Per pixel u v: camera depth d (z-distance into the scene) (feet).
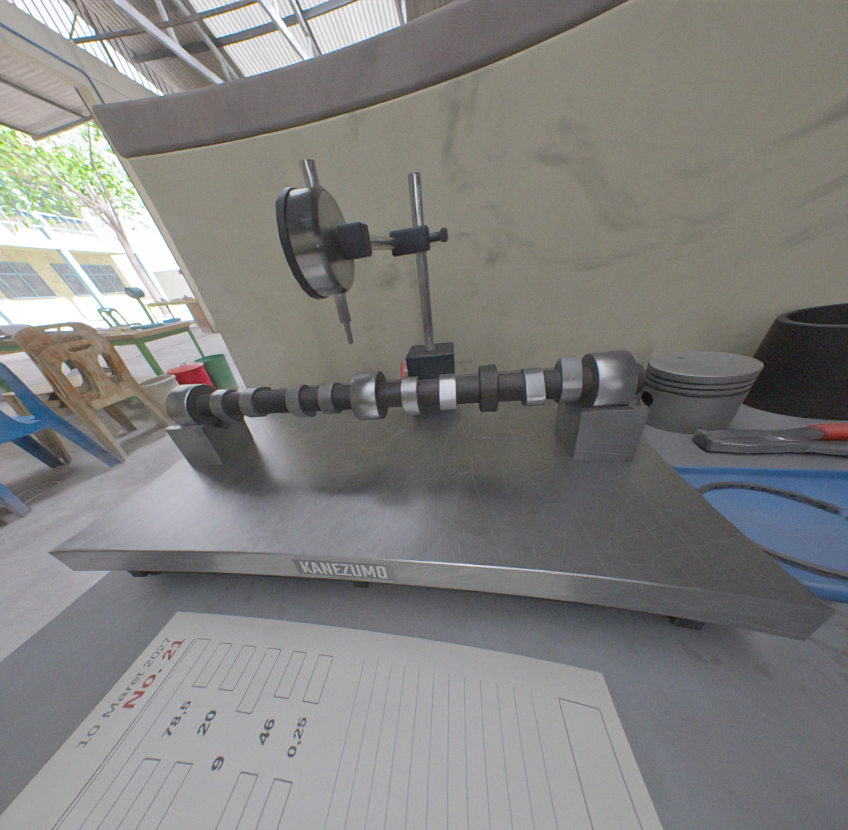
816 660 0.562
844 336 0.974
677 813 0.446
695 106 1.033
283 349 1.692
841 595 0.617
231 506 0.786
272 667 0.626
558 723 0.507
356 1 18.625
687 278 1.242
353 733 0.528
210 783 0.519
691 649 0.573
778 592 0.467
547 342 1.440
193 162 1.311
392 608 0.687
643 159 1.094
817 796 0.461
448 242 1.290
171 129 1.272
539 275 1.302
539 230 1.223
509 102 1.069
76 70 17.865
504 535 0.589
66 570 4.667
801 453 0.949
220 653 0.667
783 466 0.913
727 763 0.476
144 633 0.740
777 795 0.460
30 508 6.207
